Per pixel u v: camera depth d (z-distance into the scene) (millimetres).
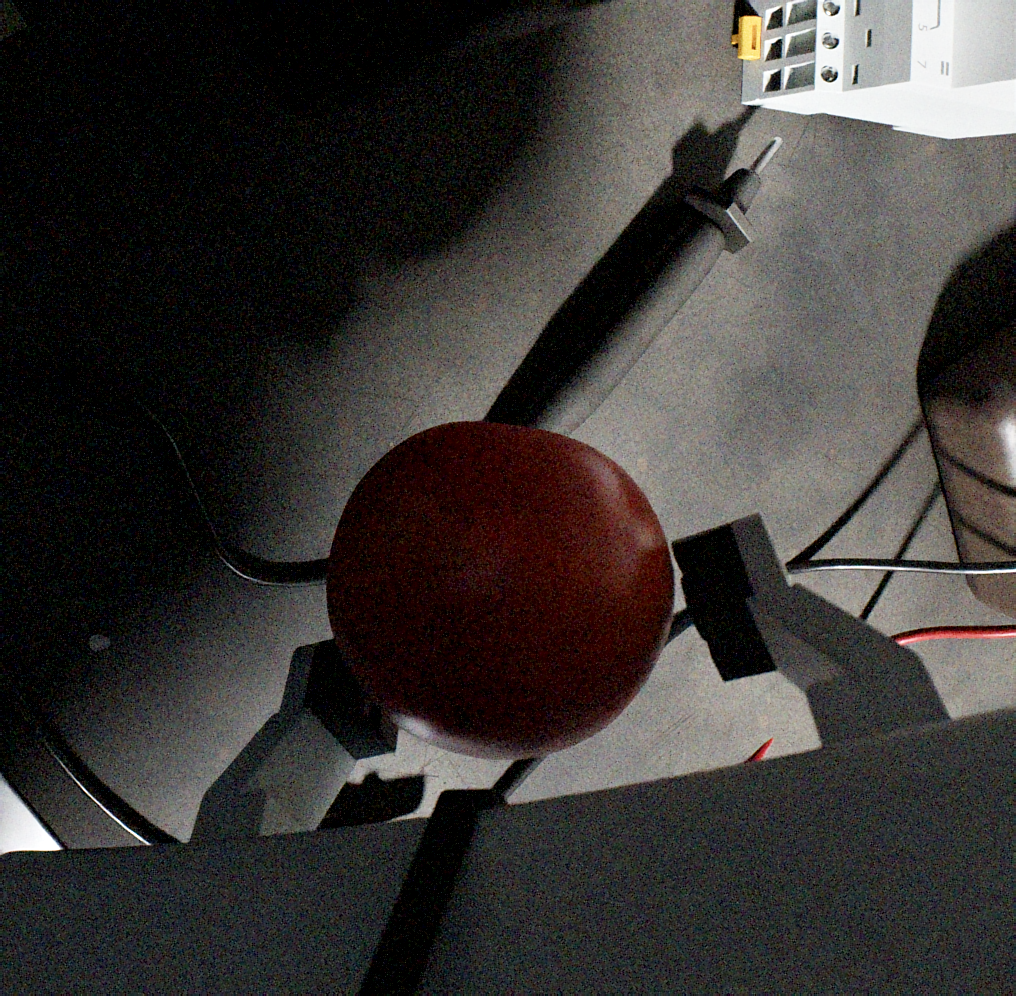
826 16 193
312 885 104
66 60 207
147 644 217
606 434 224
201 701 219
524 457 126
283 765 141
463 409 220
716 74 220
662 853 80
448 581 117
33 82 207
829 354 229
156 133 210
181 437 214
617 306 210
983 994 54
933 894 62
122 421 213
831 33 194
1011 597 216
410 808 227
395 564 124
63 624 215
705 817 80
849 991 60
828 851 70
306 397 216
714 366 226
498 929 85
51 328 210
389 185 215
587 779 231
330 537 219
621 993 72
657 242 222
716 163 222
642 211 221
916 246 229
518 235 218
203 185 211
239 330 214
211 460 215
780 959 66
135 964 109
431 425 219
